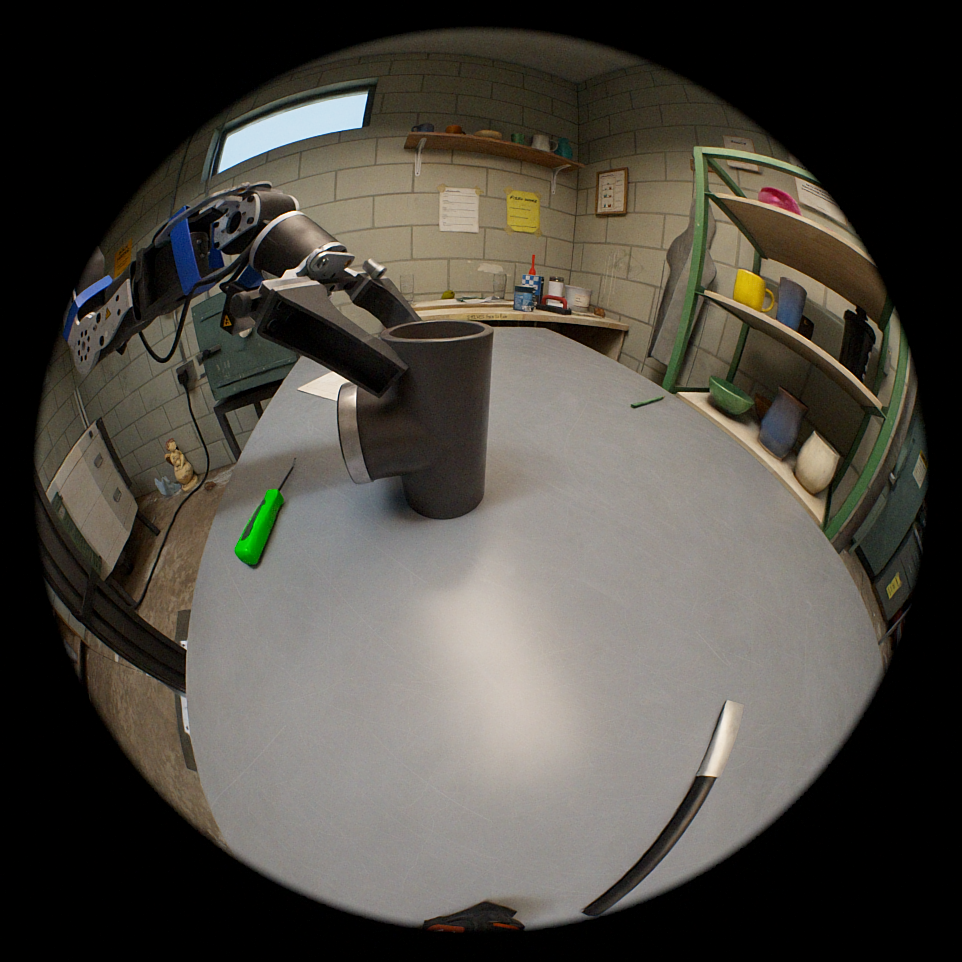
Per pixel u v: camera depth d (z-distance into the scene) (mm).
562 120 601
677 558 205
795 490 310
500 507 248
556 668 145
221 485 1250
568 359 607
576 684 136
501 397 418
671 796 59
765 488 284
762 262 390
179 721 129
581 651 153
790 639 115
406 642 155
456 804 78
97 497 335
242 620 143
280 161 431
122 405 664
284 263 111
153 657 109
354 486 260
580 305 1243
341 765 87
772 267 361
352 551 205
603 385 495
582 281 1363
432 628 164
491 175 892
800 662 91
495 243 1198
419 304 1044
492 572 199
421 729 114
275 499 221
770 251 276
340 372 136
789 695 74
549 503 254
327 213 796
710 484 284
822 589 137
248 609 151
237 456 851
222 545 188
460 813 73
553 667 145
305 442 317
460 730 115
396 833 56
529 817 70
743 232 290
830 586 134
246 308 80
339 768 85
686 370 942
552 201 1064
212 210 62
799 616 128
